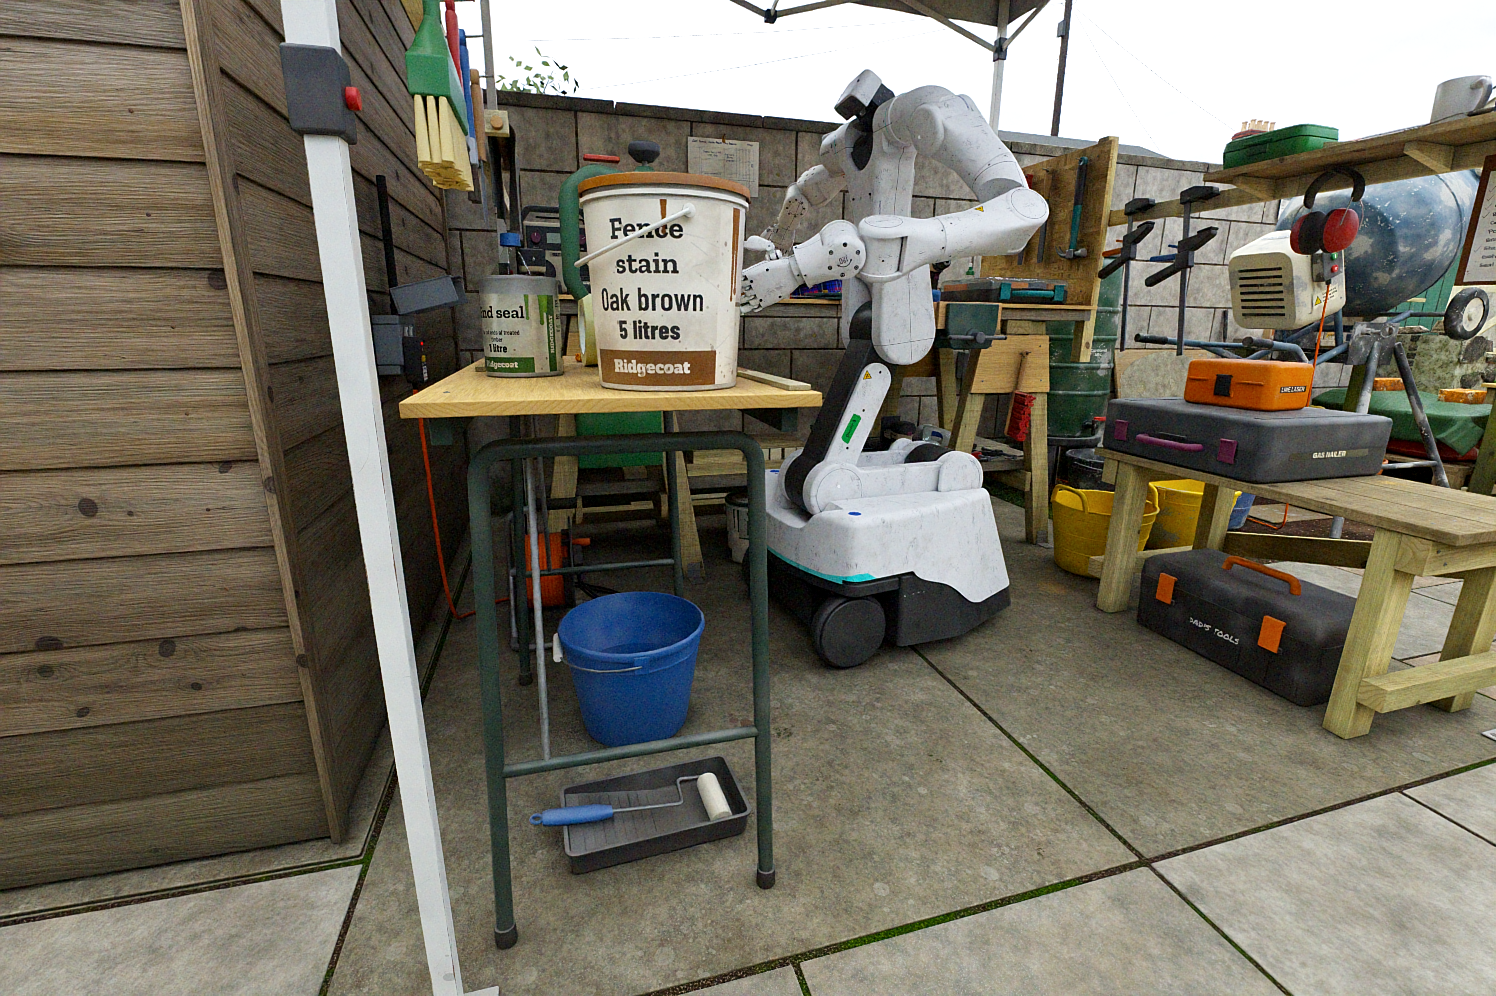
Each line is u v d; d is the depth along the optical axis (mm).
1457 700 1360
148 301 773
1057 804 1104
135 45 716
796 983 799
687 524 2017
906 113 1315
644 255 653
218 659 894
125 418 795
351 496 1189
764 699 854
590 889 930
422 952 832
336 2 1248
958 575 1564
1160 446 1591
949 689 1453
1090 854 999
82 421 784
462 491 2457
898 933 870
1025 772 1184
